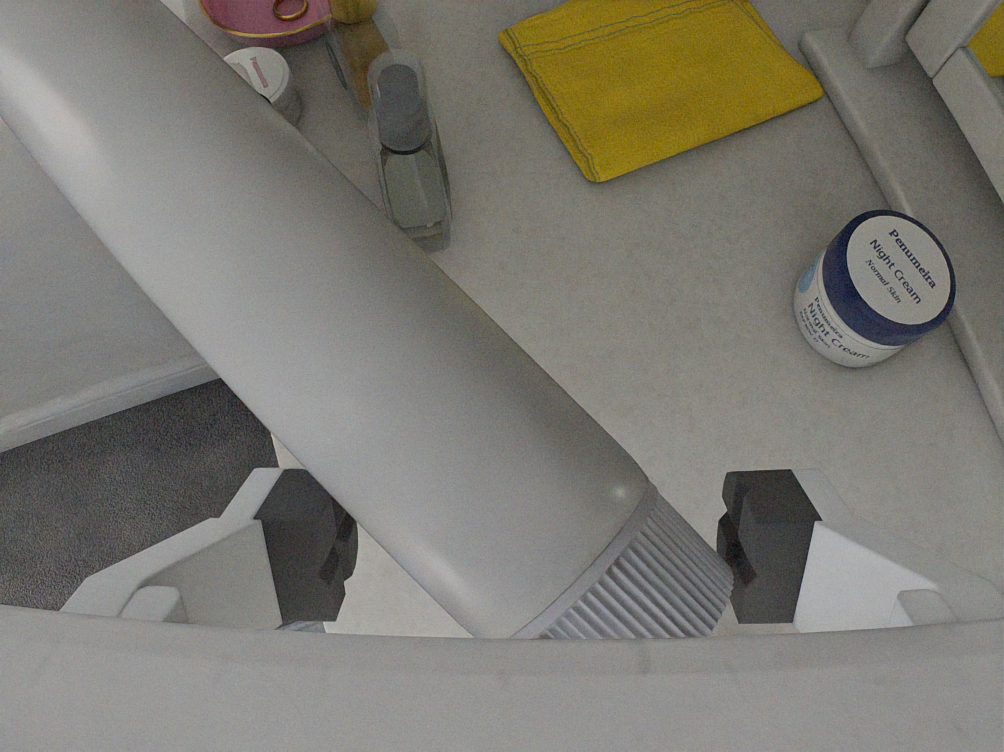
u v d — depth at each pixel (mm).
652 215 364
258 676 57
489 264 352
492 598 90
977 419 342
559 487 90
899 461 334
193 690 55
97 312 823
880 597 84
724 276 356
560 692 55
